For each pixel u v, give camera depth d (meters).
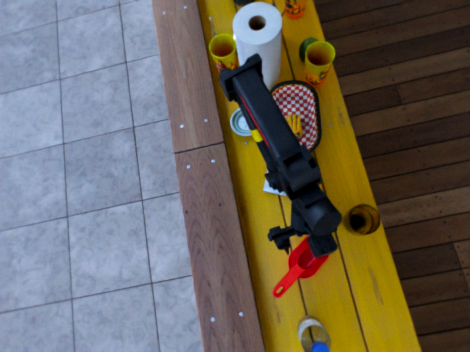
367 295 0.816
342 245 0.852
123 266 1.874
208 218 0.863
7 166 2.130
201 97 0.952
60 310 1.861
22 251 1.975
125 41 2.252
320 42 0.867
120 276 1.863
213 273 0.828
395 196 1.778
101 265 1.892
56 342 1.820
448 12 2.000
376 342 0.789
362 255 0.840
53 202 2.028
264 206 0.903
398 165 1.816
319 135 0.886
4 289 1.931
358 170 0.894
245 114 0.700
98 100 2.164
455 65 1.913
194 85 0.965
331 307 0.820
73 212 1.994
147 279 1.839
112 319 1.812
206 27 1.068
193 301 1.780
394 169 1.813
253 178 0.926
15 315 1.887
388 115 1.891
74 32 2.326
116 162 2.038
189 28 1.016
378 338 0.791
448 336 1.589
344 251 0.848
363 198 0.874
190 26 1.017
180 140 0.928
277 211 0.895
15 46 2.363
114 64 2.218
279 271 0.856
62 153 2.104
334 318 0.813
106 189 2.003
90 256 1.914
